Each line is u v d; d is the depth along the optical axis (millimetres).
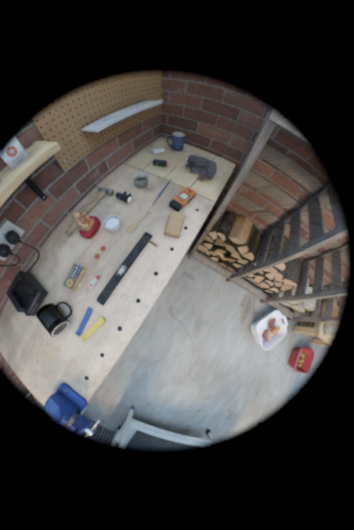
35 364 361
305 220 654
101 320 421
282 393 907
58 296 452
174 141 669
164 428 866
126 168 665
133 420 767
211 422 873
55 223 534
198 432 834
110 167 631
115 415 910
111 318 433
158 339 1179
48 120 245
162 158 695
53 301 445
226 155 695
